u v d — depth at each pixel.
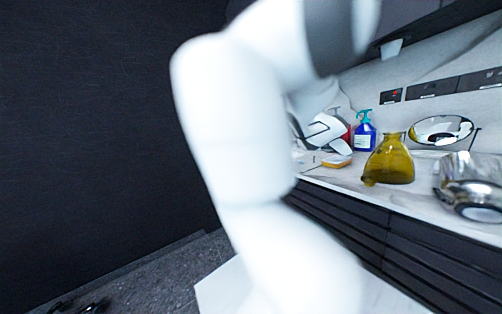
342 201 0.551
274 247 0.139
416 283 0.451
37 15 0.671
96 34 0.704
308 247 0.133
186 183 1.100
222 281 0.394
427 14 0.346
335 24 0.103
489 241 0.266
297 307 0.104
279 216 0.179
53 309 0.886
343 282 0.111
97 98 0.832
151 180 1.072
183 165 1.057
